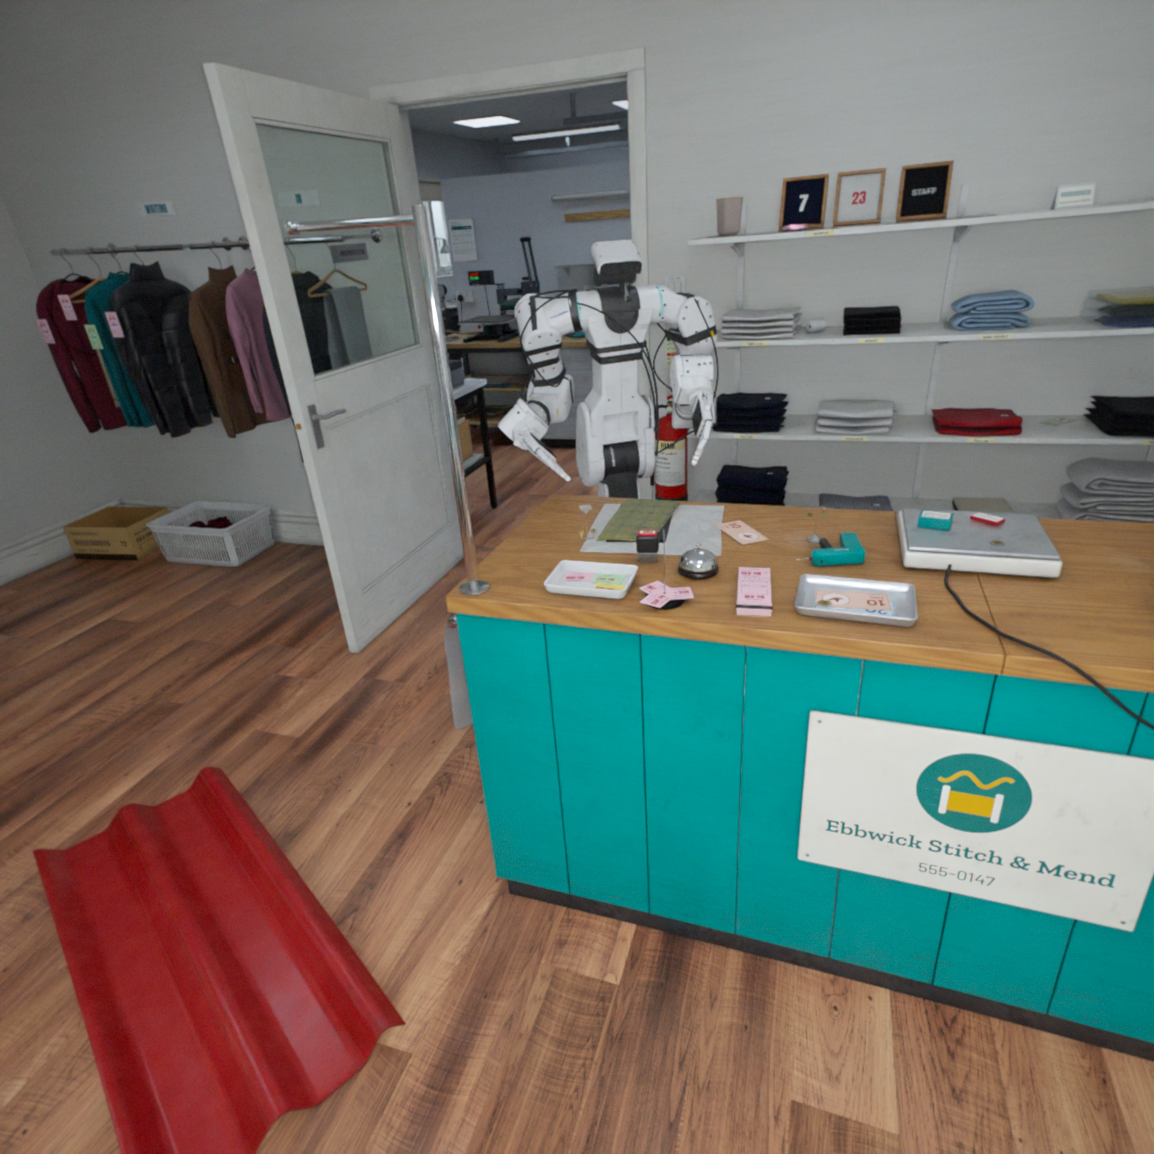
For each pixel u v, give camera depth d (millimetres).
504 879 1959
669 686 1418
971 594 1334
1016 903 1370
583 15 2702
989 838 1328
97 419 3719
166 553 4083
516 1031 1595
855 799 1384
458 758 2419
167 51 3260
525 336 1982
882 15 2443
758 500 2948
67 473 4272
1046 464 2853
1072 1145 1365
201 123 3351
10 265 3922
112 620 3511
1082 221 2507
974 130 2492
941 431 2632
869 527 1640
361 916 1887
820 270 2806
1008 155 2493
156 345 3460
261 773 2422
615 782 1574
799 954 1672
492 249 5857
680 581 1457
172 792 2370
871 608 1300
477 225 5814
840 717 1317
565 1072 1514
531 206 5620
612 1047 1552
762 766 1430
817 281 2825
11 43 3484
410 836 2122
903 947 1514
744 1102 1446
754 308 2936
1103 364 2659
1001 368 2760
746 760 1436
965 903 1416
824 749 1357
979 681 1213
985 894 1383
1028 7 2332
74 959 1786
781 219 2719
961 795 1307
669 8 2612
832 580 1389
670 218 2893
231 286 3100
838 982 1650
